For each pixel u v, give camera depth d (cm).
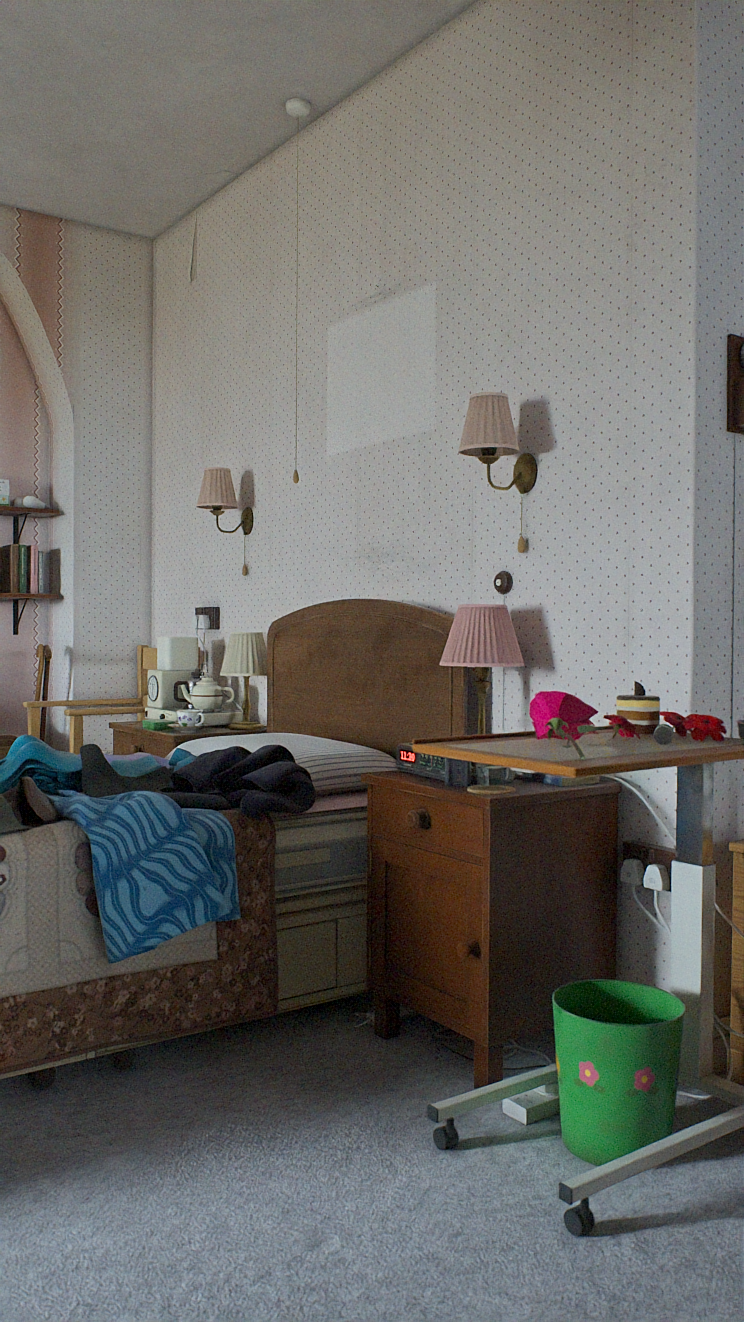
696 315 216.8
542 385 252.9
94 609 428.4
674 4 219.9
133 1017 216.2
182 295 418.0
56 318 417.1
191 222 411.2
